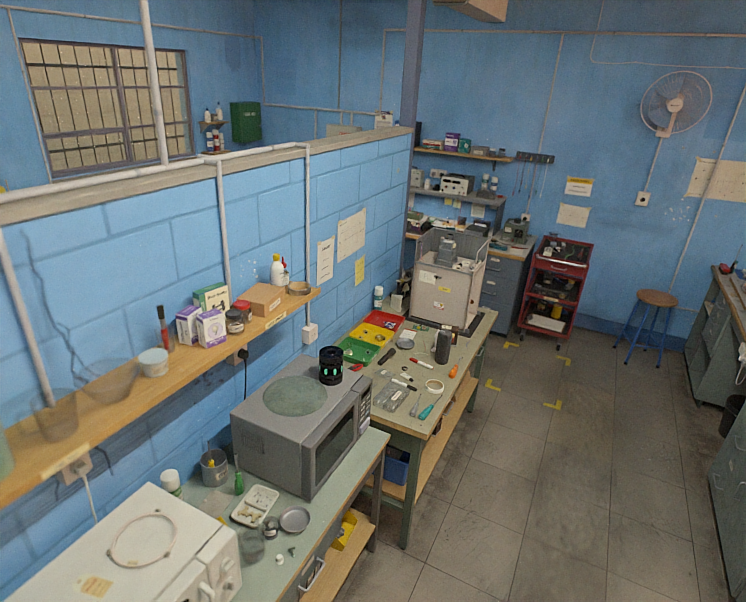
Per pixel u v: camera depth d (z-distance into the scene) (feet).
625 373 12.550
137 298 4.323
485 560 7.502
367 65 14.846
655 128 11.388
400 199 9.478
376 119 15.388
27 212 3.247
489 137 13.956
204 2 14.117
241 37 15.779
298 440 5.072
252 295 5.342
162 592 3.590
